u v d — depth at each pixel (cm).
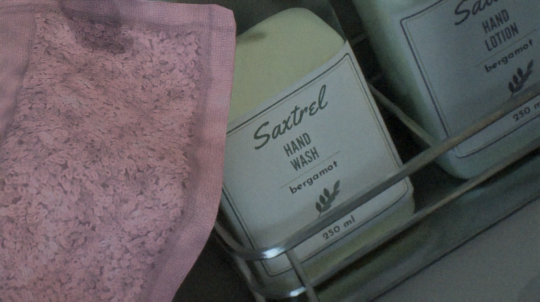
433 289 46.9
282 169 45.7
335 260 48.1
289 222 46.7
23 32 43.1
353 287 47.9
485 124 45.5
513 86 47.4
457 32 45.7
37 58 41.9
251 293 50.4
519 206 47.7
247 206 46.0
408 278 47.8
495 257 46.9
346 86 45.3
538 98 48.0
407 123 47.1
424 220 48.9
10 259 36.5
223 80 42.5
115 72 42.5
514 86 47.4
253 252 45.3
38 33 43.0
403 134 52.8
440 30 45.5
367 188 45.3
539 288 45.9
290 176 45.9
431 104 47.1
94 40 43.3
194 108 42.1
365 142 46.4
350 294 47.7
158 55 43.1
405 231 48.9
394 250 48.4
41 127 38.8
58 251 37.6
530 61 47.2
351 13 52.7
